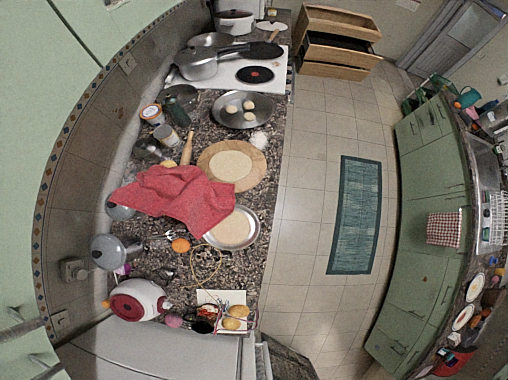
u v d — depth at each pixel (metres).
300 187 1.624
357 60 1.522
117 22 0.144
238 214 0.697
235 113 0.802
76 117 0.423
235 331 0.576
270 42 0.951
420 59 1.691
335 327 1.305
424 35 1.237
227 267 0.658
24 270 0.104
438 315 0.650
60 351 0.213
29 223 0.123
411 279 1.081
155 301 0.532
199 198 0.630
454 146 0.915
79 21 0.092
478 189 0.724
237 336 0.582
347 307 1.358
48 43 0.079
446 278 0.761
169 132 0.669
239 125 0.787
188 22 0.787
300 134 1.743
